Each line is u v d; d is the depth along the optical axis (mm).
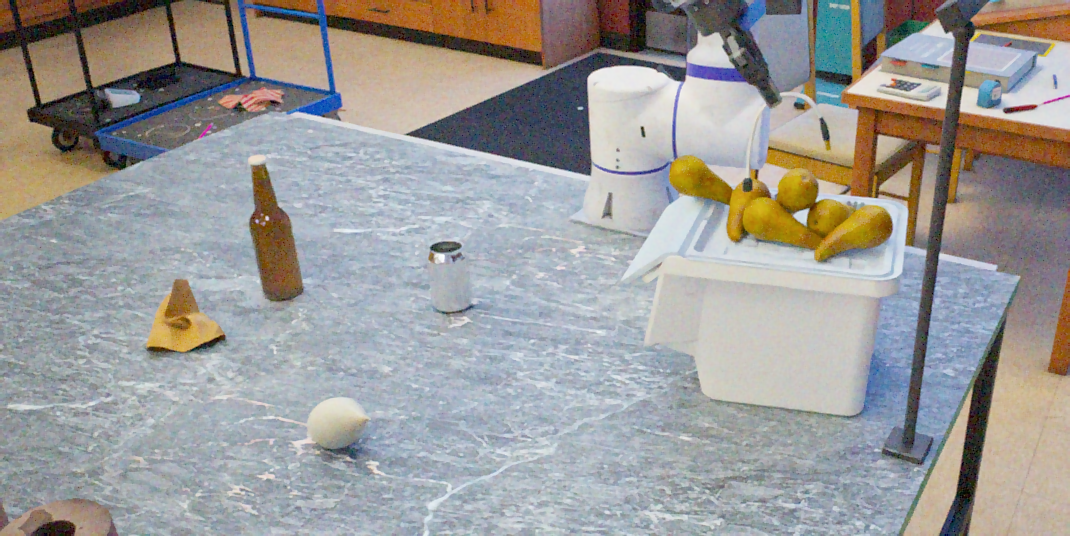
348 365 1591
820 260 1443
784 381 1513
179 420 1444
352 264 1884
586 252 1974
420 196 2166
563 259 1943
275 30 5929
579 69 5513
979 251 3776
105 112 4091
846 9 4948
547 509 1322
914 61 3031
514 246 1981
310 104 4206
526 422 1484
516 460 1406
